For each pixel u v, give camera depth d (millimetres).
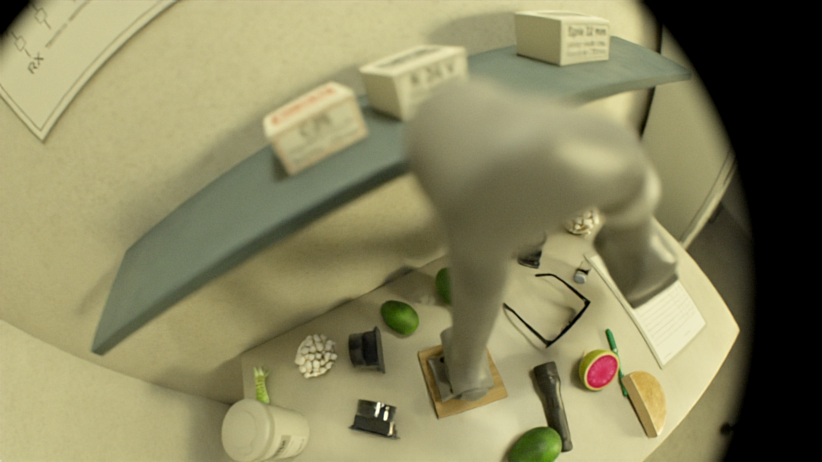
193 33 181
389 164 178
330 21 210
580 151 56
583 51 156
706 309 241
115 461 474
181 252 240
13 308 322
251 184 255
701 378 204
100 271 363
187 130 262
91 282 371
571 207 70
